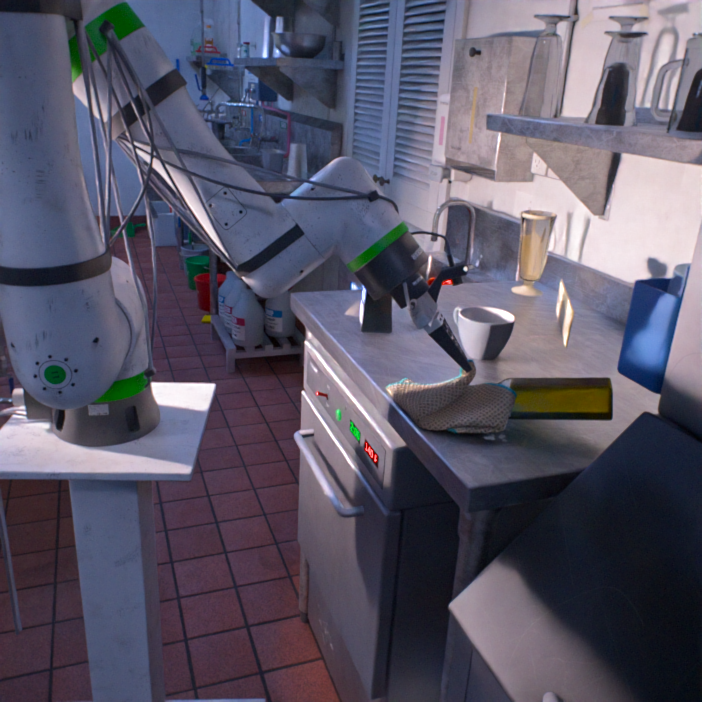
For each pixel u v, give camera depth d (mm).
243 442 2726
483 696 839
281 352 3404
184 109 884
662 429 823
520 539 854
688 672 643
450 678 922
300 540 1672
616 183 1499
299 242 951
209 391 1179
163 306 4224
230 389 3173
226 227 931
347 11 2902
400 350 1256
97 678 1180
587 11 1540
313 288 3672
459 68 1850
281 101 3976
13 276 728
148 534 1142
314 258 972
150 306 4211
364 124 2800
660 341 861
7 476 920
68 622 1803
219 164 914
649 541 746
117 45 815
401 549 1167
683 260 1344
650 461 806
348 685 1511
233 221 927
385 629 1221
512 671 753
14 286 735
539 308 1540
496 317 1270
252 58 3276
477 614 826
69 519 2209
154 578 1202
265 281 970
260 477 2497
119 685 1189
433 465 929
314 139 3282
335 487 1373
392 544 1155
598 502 816
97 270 765
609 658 696
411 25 2364
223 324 3724
